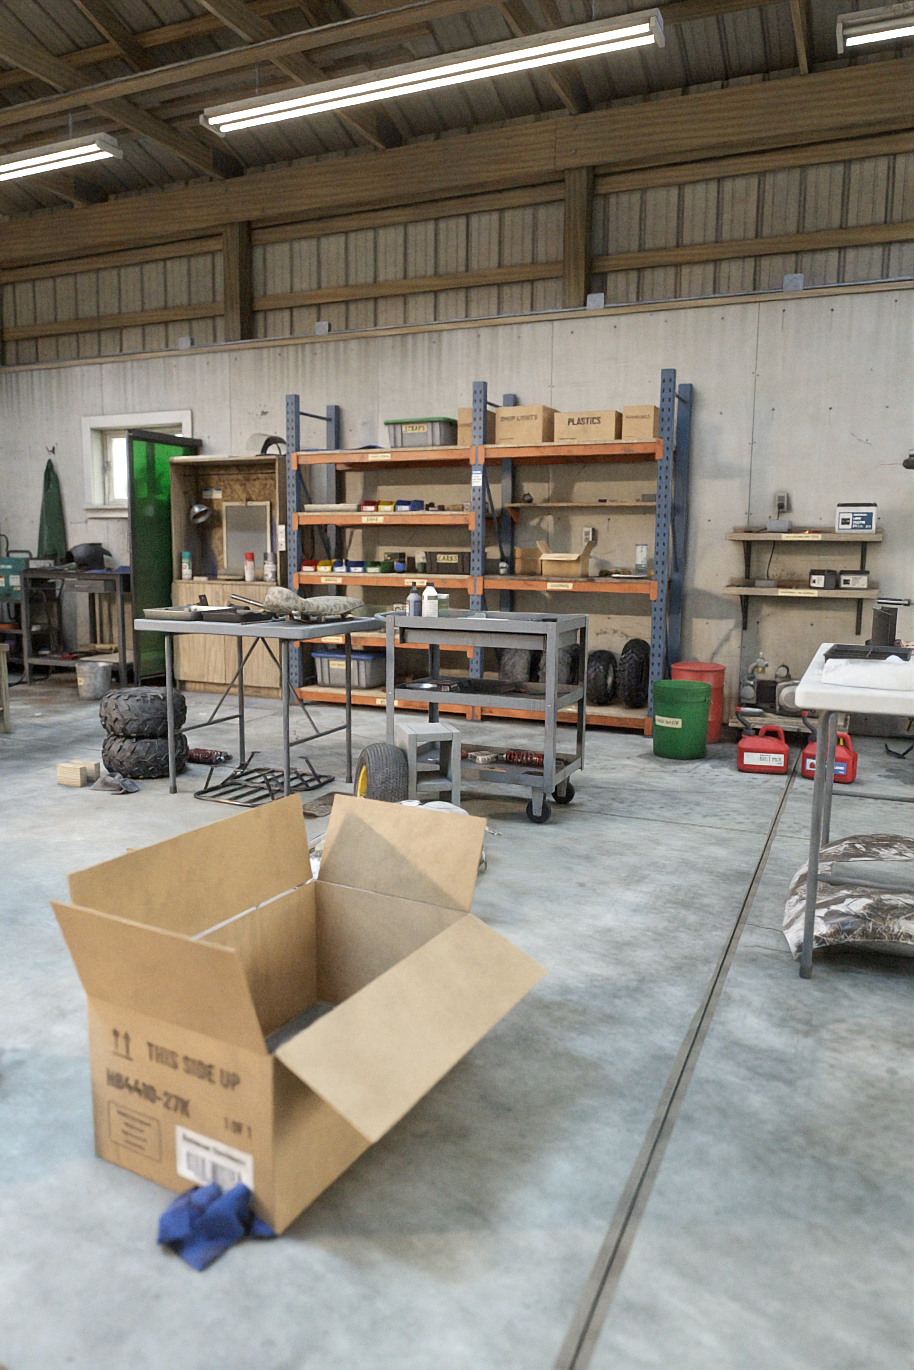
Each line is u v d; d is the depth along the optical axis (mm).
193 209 6708
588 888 2929
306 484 6563
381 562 6079
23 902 2766
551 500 5933
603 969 2365
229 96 5639
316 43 4695
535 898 2842
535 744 5069
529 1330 1263
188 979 1395
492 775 3615
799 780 4324
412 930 2013
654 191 5617
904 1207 1505
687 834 3492
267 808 2016
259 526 6666
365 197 6154
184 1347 1230
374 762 3259
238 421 6813
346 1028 1494
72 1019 2087
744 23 5117
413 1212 1490
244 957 1929
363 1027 1511
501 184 5952
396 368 6250
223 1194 1428
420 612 3739
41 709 5997
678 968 2373
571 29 4120
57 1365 1198
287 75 5453
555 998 2210
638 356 5598
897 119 5022
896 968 2378
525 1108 1773
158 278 7165
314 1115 1496
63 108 5410
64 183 6874
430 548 6319
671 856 3240
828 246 5241
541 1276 1359
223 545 6840
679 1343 1243
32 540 7794
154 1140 1538
